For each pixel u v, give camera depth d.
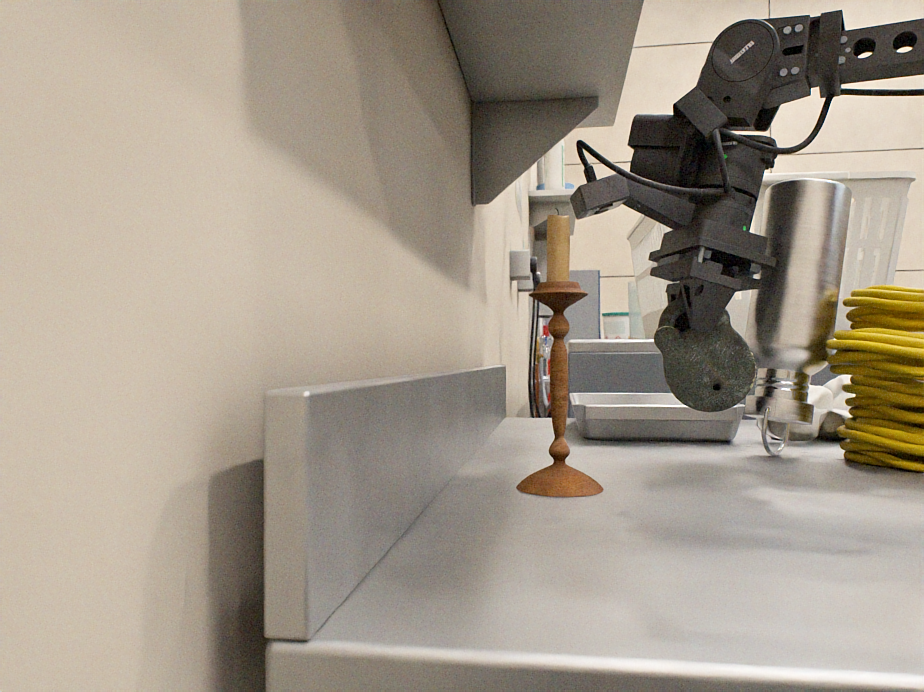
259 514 0.258
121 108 0.178
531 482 0.451
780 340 0.585
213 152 0.225
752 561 0.295
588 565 0.290
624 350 1.057
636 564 0.291
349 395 0.254
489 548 0.317
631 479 0.495
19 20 0.144
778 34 0.551
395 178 0.479
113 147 0.174
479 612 0.237
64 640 0.156
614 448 0.666
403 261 0.503
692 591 0.257
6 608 0.140
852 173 1.085
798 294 0.585
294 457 0.213
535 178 3.615
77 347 0.161
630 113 11.665
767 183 1.091
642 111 11.636
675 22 11.576
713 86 0.567
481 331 1.014
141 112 0.186
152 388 0.191
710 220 0.554
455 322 0.756
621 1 0.653
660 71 11.601
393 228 0.472
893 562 0.293
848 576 0.274
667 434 0.714
